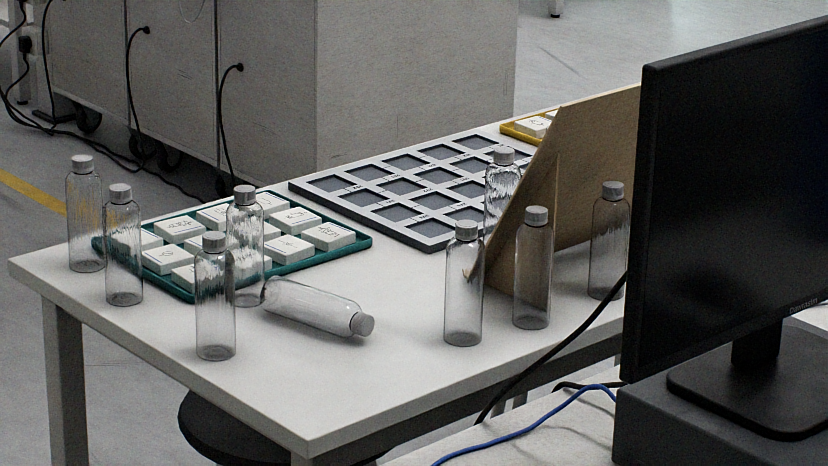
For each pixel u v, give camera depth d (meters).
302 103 4.246
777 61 1.743
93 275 2.406
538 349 2.234
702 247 1.753
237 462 2.490
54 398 2.511
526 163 2.803
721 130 1.716
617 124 2.313
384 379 2.148
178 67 4.605
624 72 5.840
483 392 2.250
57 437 2.533
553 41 6.145
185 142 4.665
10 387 3.732
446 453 1.988
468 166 2.800
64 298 2.355
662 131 1.655
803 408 1.879
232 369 2.162
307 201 2.670
